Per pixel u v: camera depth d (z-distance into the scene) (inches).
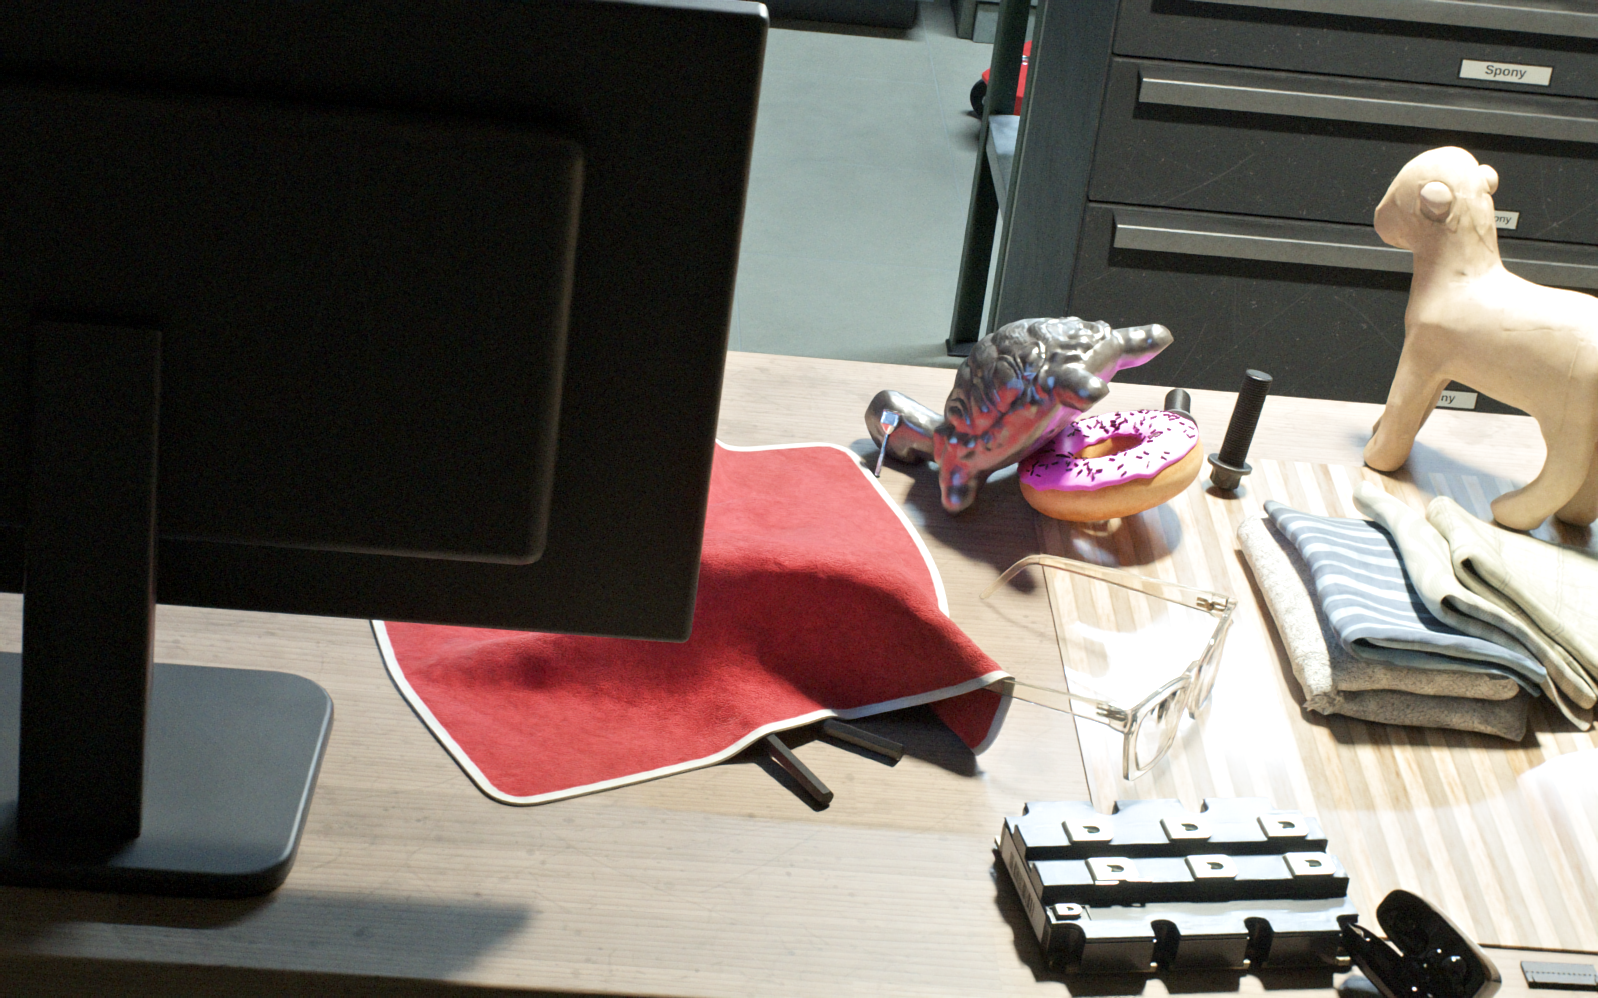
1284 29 133.94
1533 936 68.86
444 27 59.80
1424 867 70.50
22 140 59.49
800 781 70.30
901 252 179.32
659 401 63.82
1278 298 139.16
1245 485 83.63
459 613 66.02
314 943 64.25
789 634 72.66
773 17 205.05
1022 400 78.65
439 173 60.17
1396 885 69.83
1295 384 140.96
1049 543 80.10
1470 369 82.69
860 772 71.22
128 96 59.57
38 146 59.56
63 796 64.96
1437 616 75.20
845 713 72.68
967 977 65.68
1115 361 79.54
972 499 80.27
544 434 63.02
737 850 68.36
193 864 64.97
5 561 64.97
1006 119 165.12
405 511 63.67
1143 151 135.95
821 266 176.79
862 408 84.91
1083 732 73.36
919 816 70.10
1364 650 74.30
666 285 62.58
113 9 59.36
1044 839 67.77
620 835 68.33
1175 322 139.41
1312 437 86.36
